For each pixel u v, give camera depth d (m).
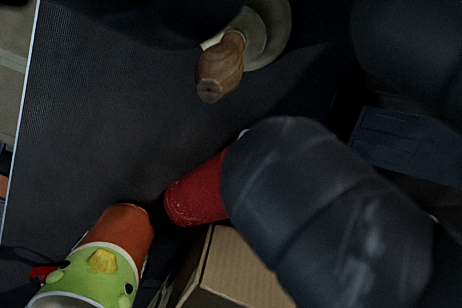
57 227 0.463
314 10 0.296
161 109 0.359
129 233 0.383
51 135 0.391
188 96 0.349
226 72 0.179
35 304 0.327
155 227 0.430
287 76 0.327
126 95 0.356
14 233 0.478
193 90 0.345
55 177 0.421
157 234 0.447
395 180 0.367
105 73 0.347
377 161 0.286
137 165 0.398
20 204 0.450
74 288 0.306
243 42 0.242
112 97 0.359
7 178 1.406
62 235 0.469
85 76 0.351
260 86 0.335
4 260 0.510
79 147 0.395
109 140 0.386
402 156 0.280
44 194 0.437
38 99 0.371
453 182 0.288
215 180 0.323
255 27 0.255
